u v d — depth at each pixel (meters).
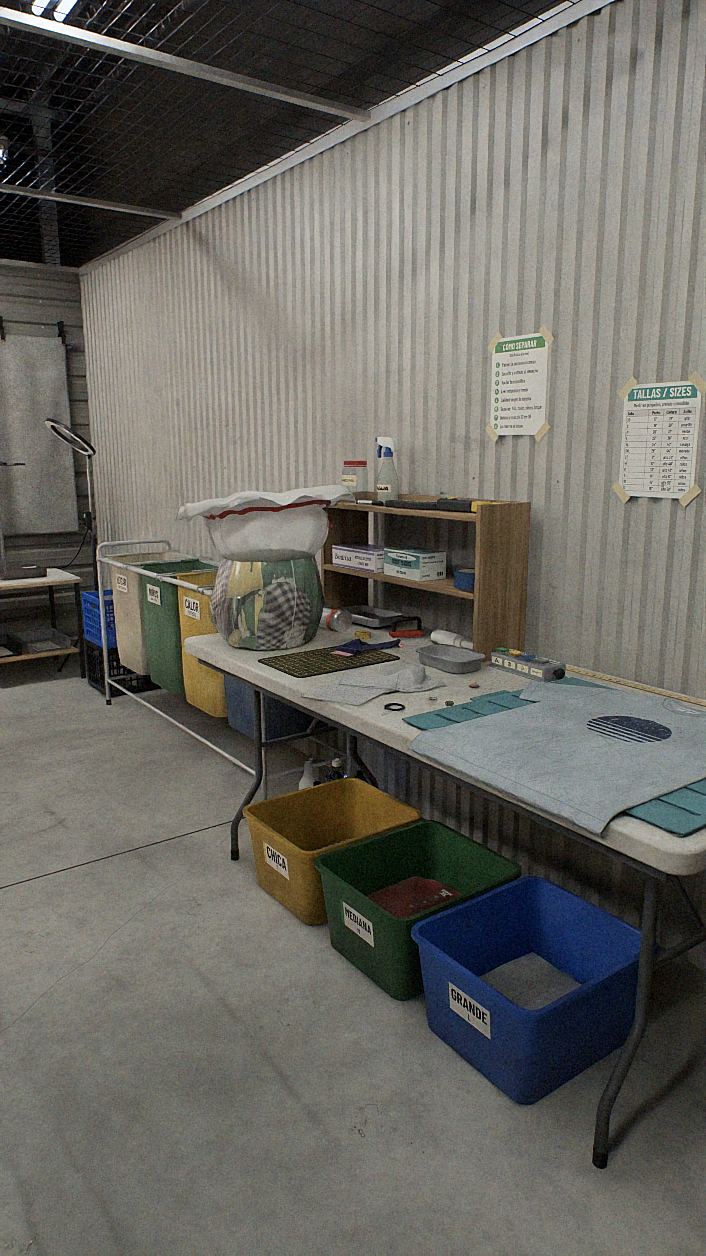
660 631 2.137
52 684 4.841
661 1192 1.531
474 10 2.520
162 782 3.417
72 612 5.603
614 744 1.683
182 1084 1.795
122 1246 1.432
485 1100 1.748
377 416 2.992
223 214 3.686
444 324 2.657
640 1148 1.627
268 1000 2.067
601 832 1.356
